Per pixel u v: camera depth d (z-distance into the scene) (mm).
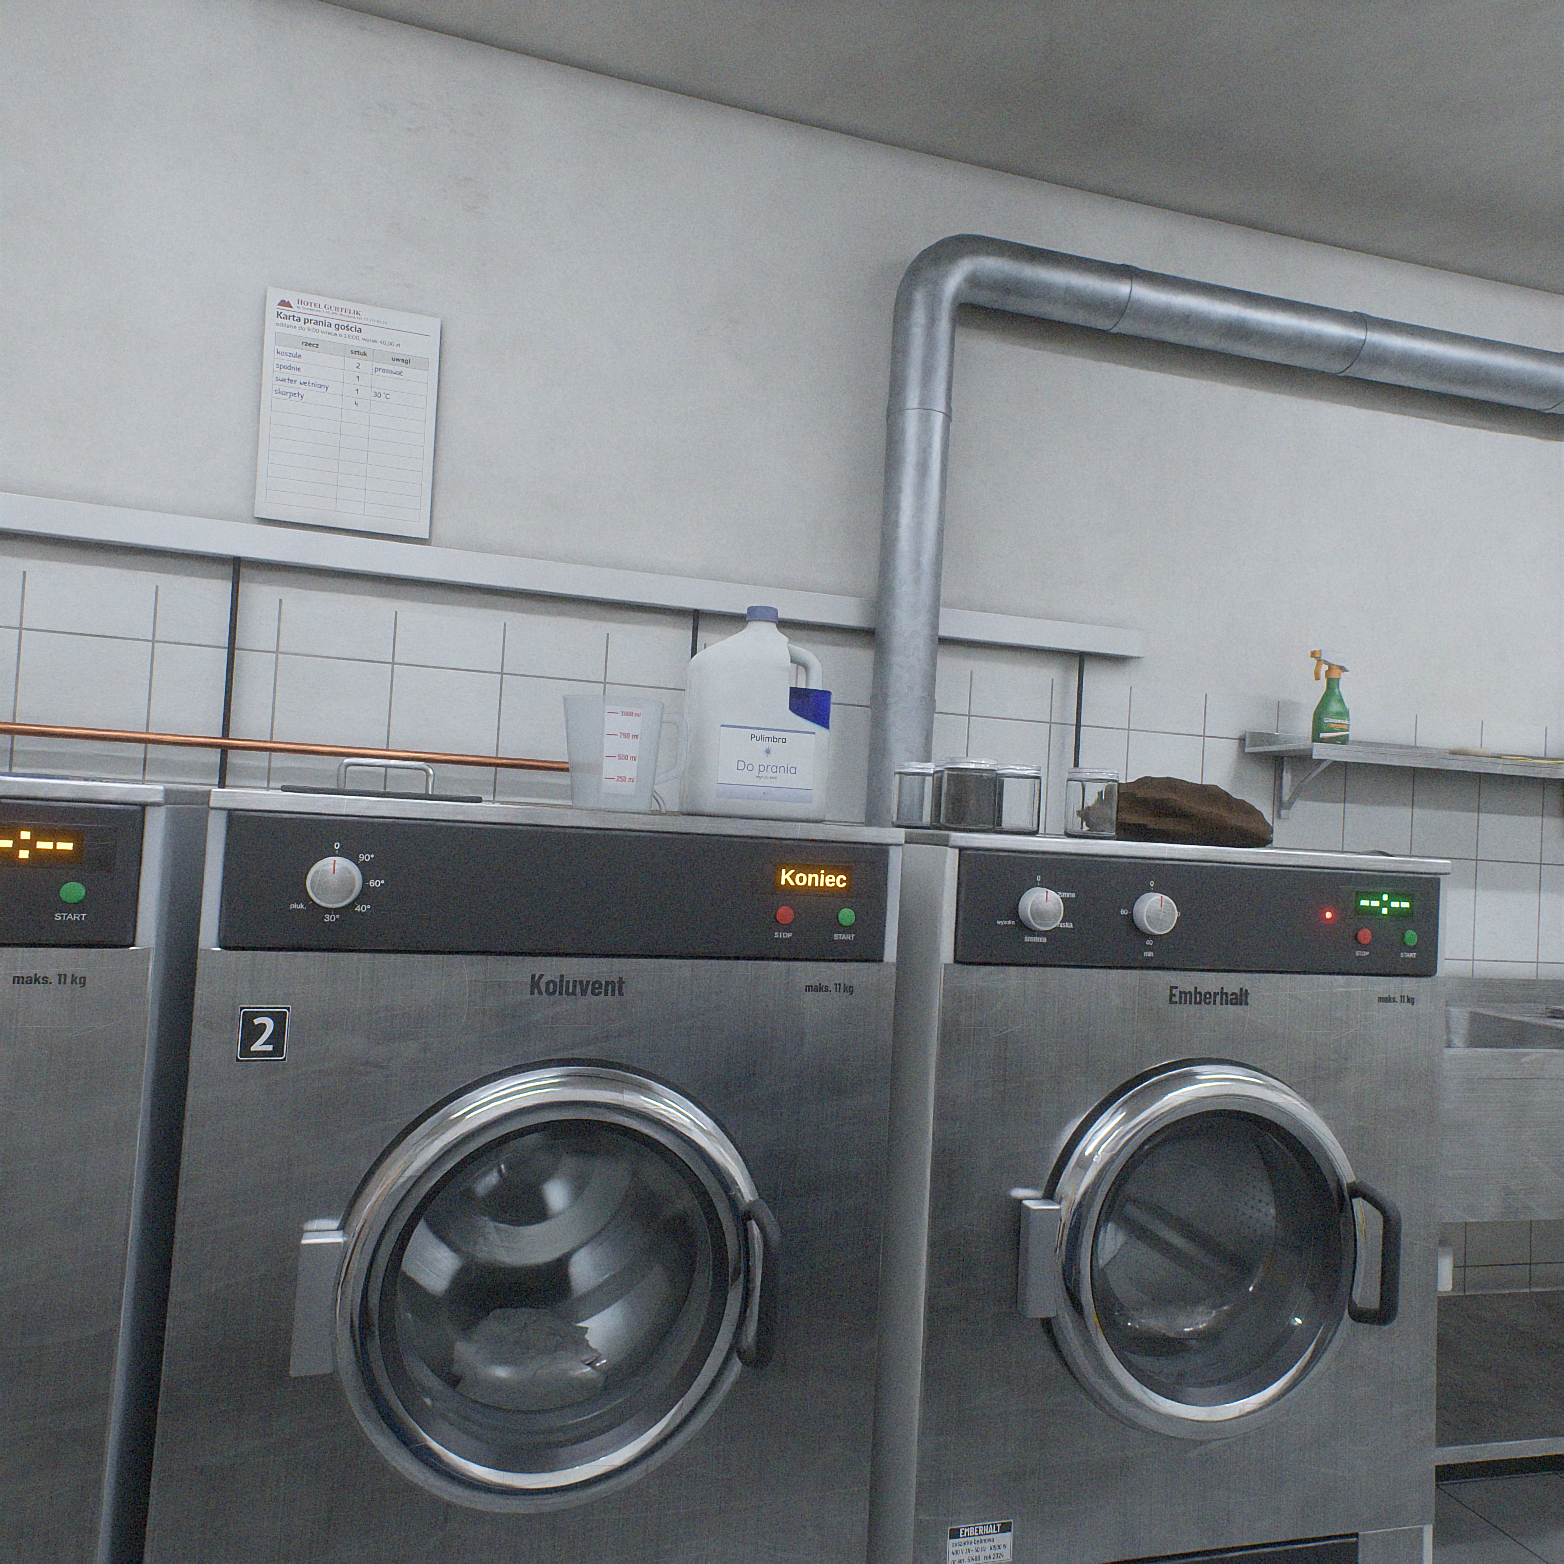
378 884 1270
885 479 2357
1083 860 1520
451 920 1291
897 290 2380
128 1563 1338
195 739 2031
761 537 2385
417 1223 1259
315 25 2154
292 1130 1246
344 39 2168
